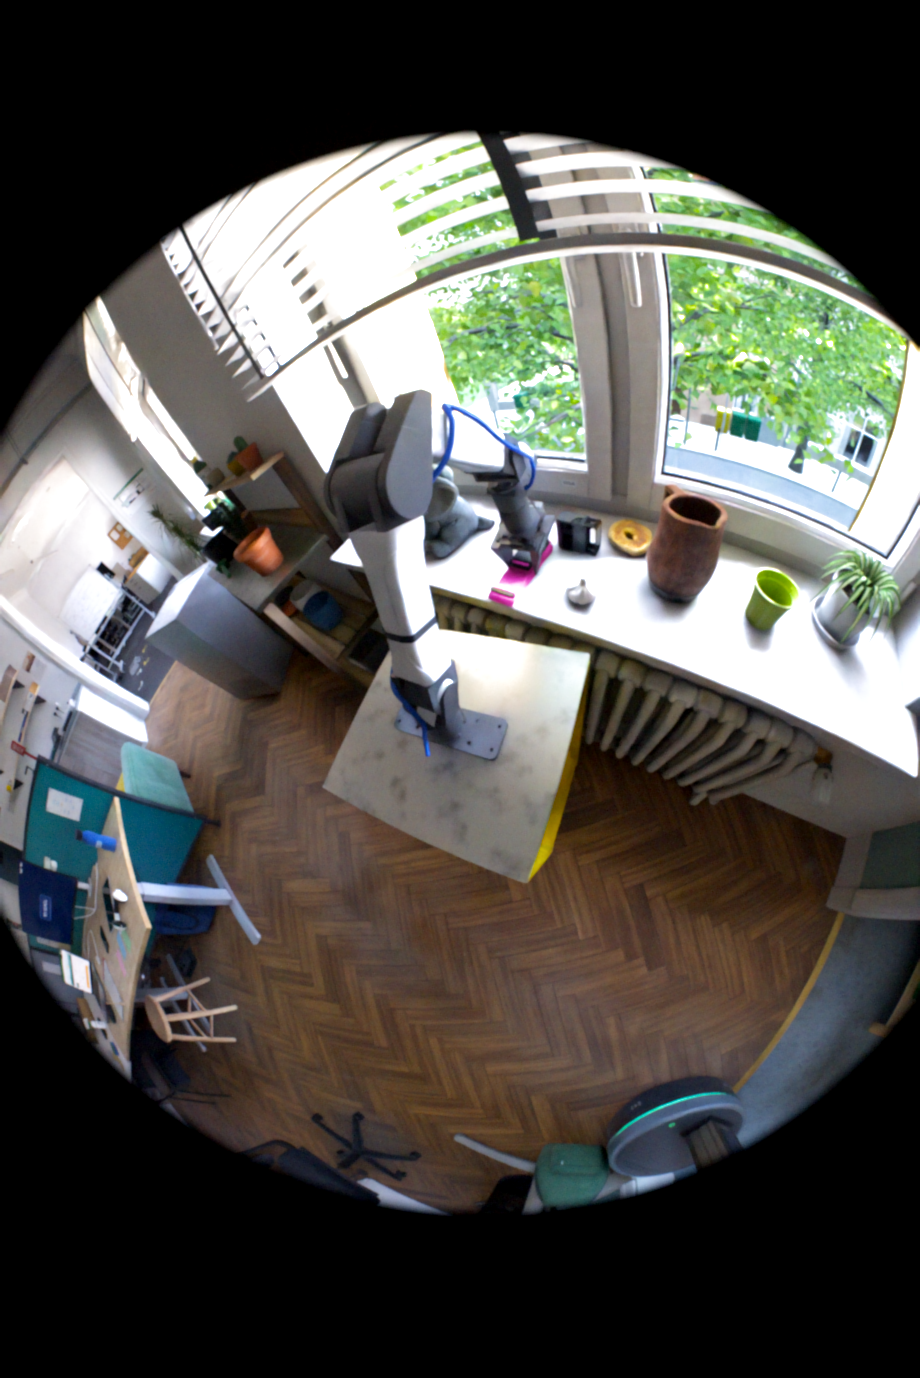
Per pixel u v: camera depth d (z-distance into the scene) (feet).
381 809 1.559
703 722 1.858
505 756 1.549
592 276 0.784
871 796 1.558
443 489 2.000
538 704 1.644
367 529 0.878
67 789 1.959
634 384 1.269
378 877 3.789
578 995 2.503
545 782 1.435
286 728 5.544
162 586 15.202
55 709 4.328
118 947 1.415
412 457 0.750
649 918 2.787
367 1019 2.682
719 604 1.613
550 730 1.557
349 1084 1.988
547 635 2.385
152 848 3.438
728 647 1.473
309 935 3.469
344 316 1.436
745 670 1.384
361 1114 1.567
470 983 2.840
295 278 1.033
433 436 0.844
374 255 0.532
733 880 2.678
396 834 4.060
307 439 2.095
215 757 5.728
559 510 2.397
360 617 4.151
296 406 1.850
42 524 6.243
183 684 7.747
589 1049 2.048
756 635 1.452
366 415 0.751
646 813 3.422
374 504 0.766
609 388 1.376
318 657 3.690
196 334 1.072
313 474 2.516
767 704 1.277
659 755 2.687
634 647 1.629
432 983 2.906
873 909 1.154
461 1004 2.698
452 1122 1.544
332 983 3.028
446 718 1.383
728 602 1.602
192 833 4.237
